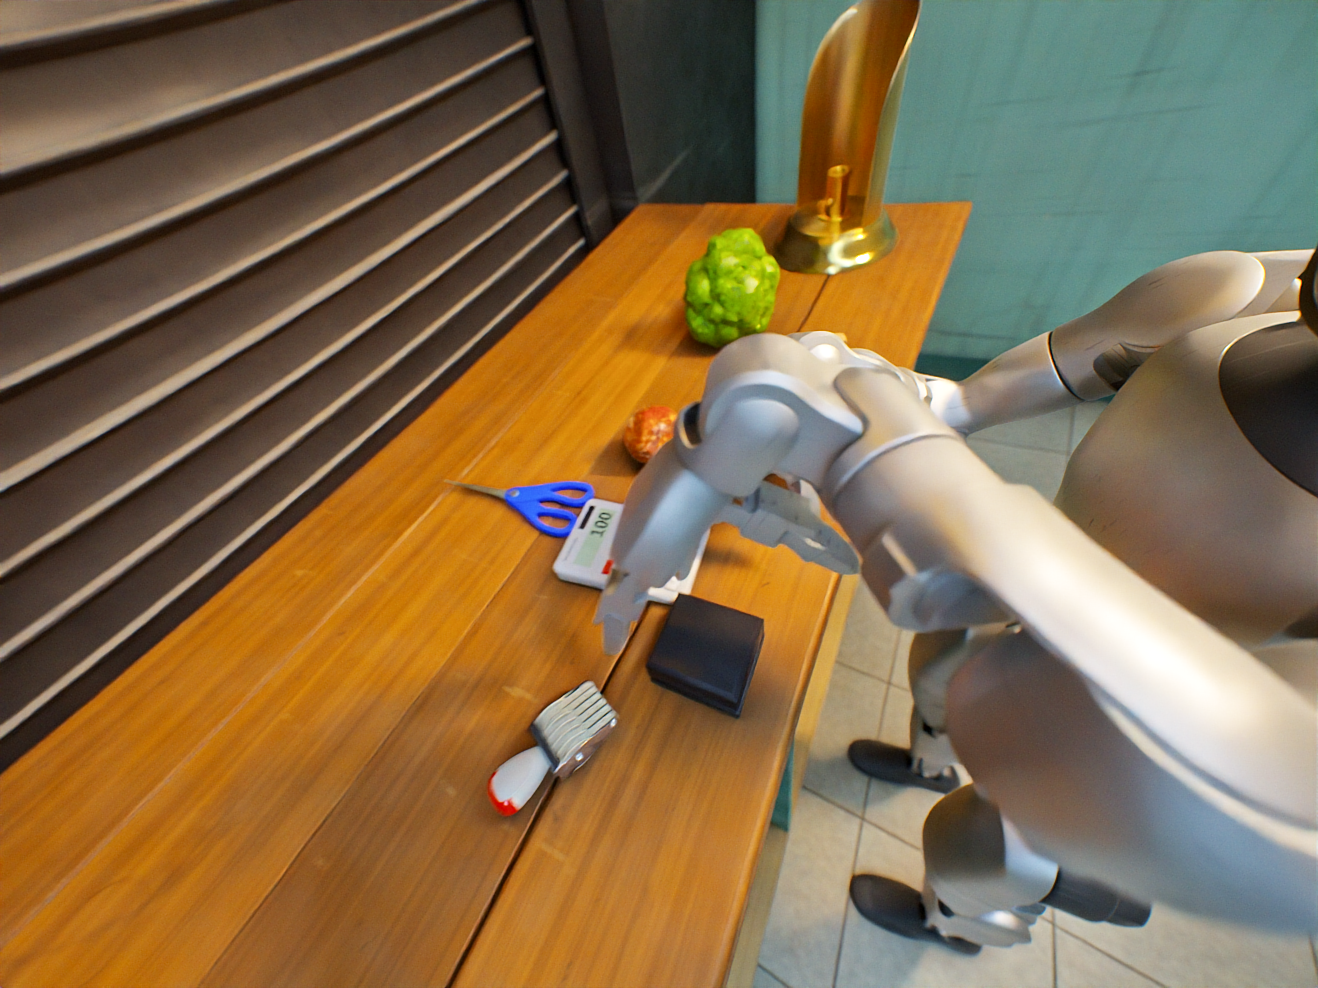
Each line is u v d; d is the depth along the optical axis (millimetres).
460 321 984
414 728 489
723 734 437
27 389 572
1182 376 356
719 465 253
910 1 729
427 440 765
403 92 813
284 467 784
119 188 593
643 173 1190
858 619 1432
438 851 423
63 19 547
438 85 855
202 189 643
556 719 433
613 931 374
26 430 581
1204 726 144
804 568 522
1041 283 1621
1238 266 380
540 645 518
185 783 499
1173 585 321
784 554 536
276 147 694
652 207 1168
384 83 789
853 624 1425
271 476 772
